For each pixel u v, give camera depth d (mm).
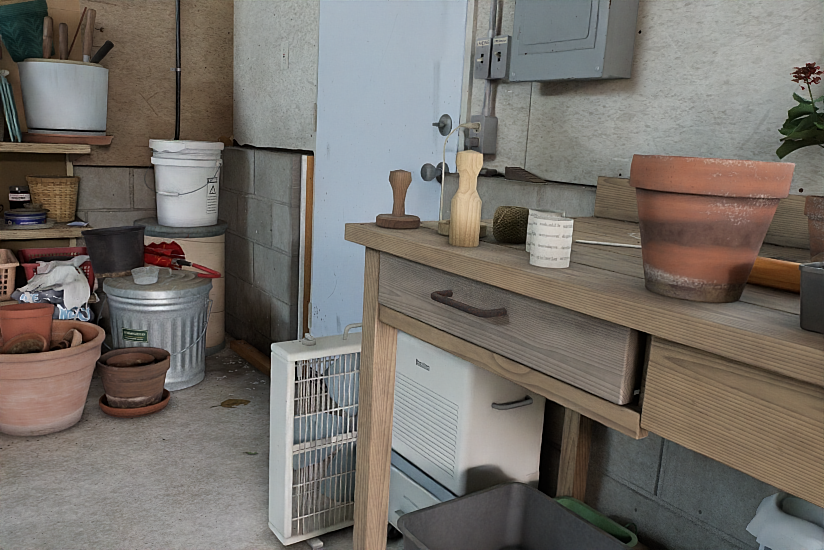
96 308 3333
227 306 3486
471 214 933
